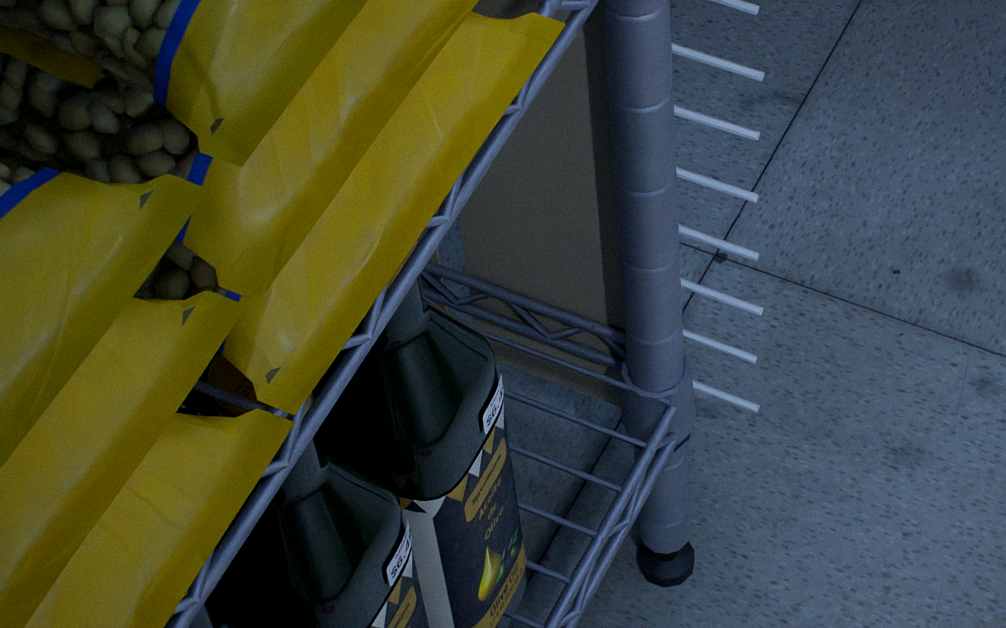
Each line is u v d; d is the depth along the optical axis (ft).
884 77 4.629
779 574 3.997
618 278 3.549
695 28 4.742
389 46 2.184
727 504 4.085
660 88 3.035
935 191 4.454
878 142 4.534
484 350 2.916
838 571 3.992
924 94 4.596
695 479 4.120
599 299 3.617
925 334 4.264
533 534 4.079
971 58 4.642
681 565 3.986
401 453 2.864
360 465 2.806
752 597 3.975
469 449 2.938
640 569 4.017
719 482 4.112
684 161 4.542
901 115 4.569
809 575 3.991
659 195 3.197
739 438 4.163
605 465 4.150
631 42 2.957
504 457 3.073
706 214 4.462
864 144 4.534
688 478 4.122
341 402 2.864
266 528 2.706
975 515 4.036
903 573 3.980
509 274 3.683
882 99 4.597
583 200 3.439
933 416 4.159
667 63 3.015
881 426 4.155
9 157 2.281
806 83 4.635
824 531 4.039
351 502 2.743
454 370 2.865
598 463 4.154
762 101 4.616
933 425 4.149
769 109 4.603
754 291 4.348
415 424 2.842
